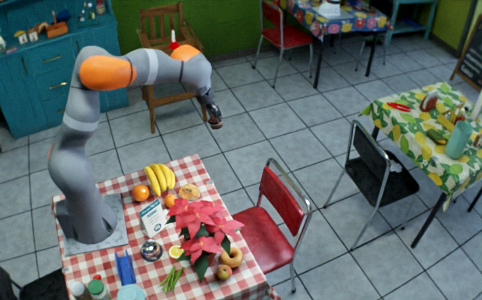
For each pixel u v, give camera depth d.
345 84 3.890
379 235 2.548
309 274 2.328
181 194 1.773
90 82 1.171
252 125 3.353
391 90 3.865
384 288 2.243
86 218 1.486
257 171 2.962
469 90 4.008
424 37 4.825
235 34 3.982
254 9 3.870
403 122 2.268
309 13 3.396
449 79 4.145
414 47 4.674
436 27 4.795
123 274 1.471
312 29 3.420
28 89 2.862
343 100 3.681
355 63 4.224
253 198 2.769
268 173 1.889
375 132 2.555
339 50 4.427
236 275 1.508
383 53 4.461
